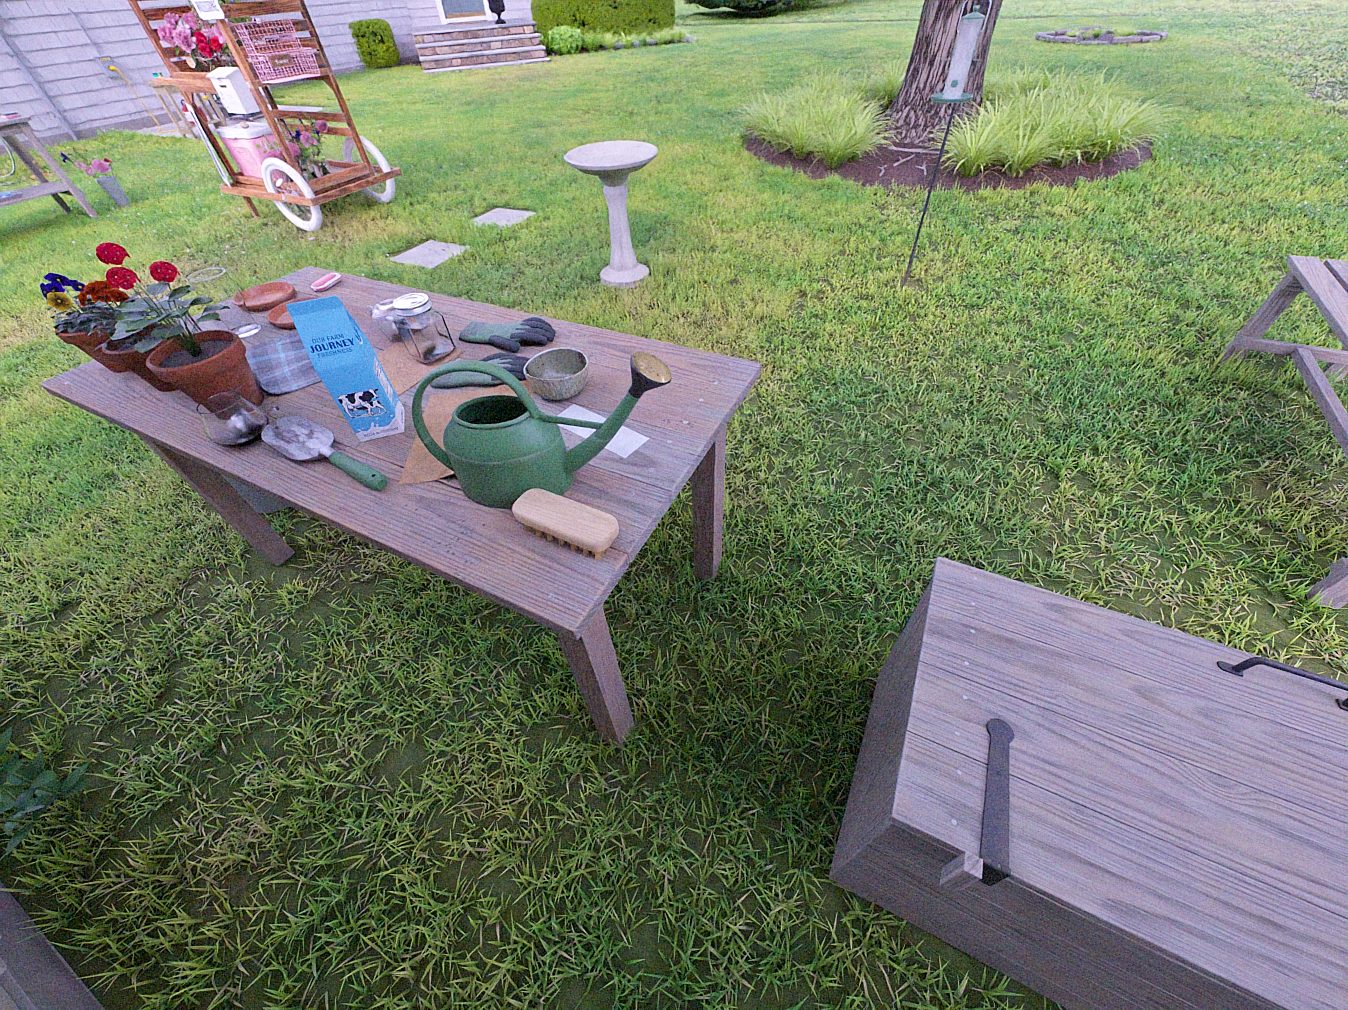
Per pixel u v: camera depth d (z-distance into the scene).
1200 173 4.056
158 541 1.836
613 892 1.078
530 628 1.522
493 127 6.493
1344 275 1.894
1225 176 4.002
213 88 3.618
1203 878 0.623
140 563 1.750
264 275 3.516
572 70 9.970
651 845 1.132
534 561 0.774
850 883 0.997
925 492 1.828
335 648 1.489
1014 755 0.731
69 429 2.304
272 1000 0.987
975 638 0.870
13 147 4.339
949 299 2.775
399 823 1.170
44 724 1.357
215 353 1.011
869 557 1.643
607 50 11.776
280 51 3.519
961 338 2.533
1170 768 0.715
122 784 1.272
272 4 3.409
